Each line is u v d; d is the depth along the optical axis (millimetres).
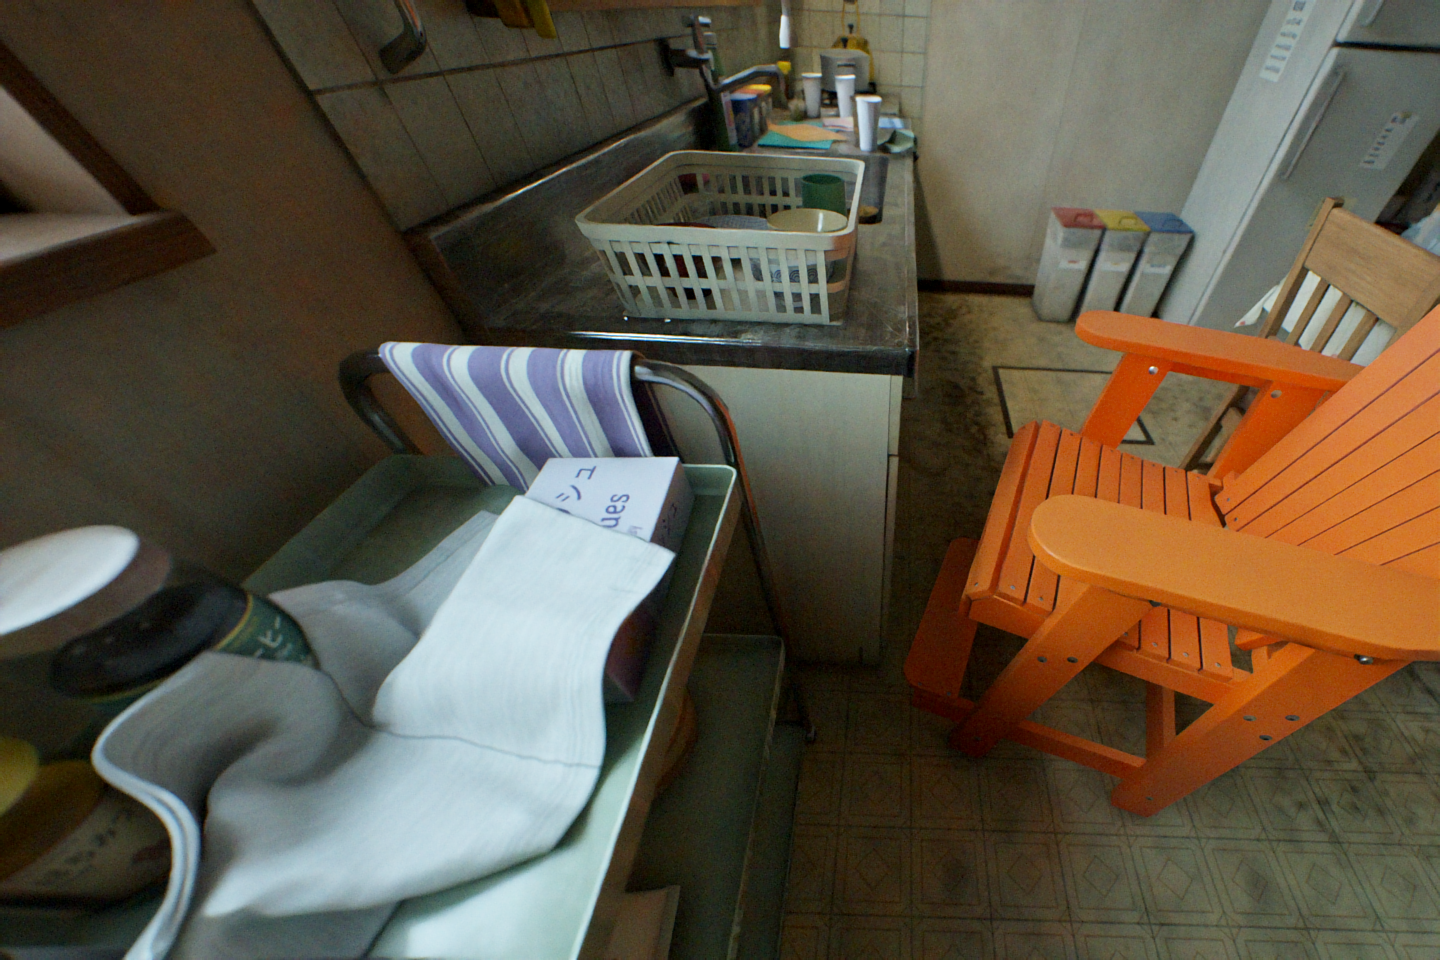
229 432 365
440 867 242
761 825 851
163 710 241
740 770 602
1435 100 1663
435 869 241
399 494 449
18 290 263
